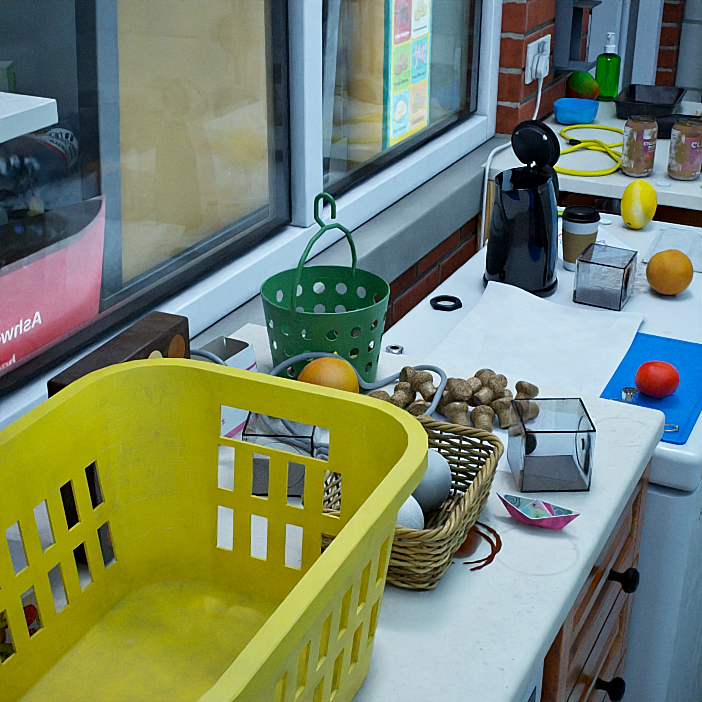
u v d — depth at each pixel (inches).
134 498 43.60
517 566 46.30
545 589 44.97
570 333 71.61
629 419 57.22
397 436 38.95
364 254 79.02
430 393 56.95
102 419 41.97
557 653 47.84
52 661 40.56
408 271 88.21
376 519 33.70
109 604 43.31
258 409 41.79
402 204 88.51
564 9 107.93
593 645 54.59
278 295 72.41
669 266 75.80
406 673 40.65
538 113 109.65
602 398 59.20
